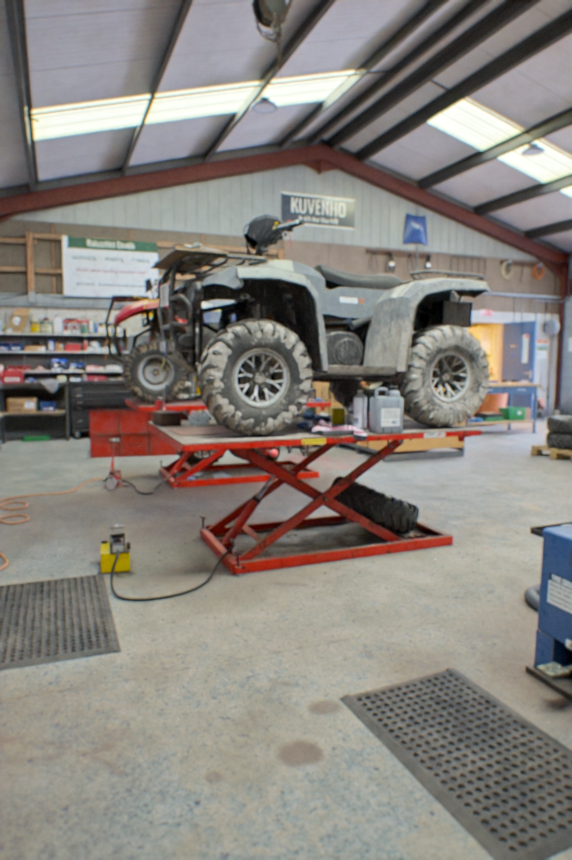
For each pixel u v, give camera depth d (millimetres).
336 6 6009
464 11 6771
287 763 1929
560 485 6239
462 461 7699
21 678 2430
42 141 7729
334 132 10740
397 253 11877
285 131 10144
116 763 1920
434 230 12150
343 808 1731
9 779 1835
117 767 1901
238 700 2291
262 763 1928
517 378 12686
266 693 2341
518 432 10781
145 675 2468
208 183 10408
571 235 12537
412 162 11130
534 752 1960
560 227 12067
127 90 6813
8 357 9565
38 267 9572
